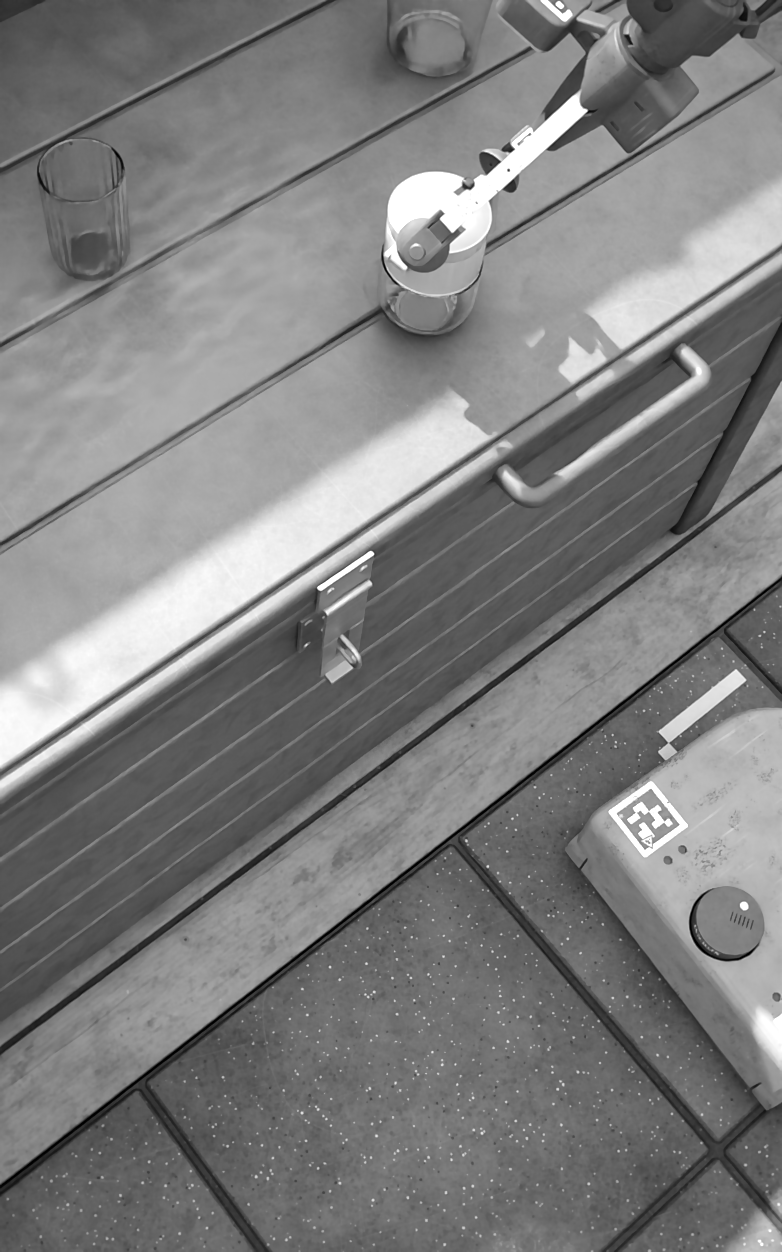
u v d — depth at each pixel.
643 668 1.818
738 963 1.507
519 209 1.293
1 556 1.109
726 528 1.913
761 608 1.868
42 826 1.192
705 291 1.273
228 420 1.176
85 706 1.064
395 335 1.225
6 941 1.352
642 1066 1.619
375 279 1.247
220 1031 1.592
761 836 1.568
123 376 1.185
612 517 1.639
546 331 1.240
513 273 1.263
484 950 1.654
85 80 1.314
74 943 1.502
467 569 1.429
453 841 1.710
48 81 1.310
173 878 1.563
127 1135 1.538
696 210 1.311
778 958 1.513
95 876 1.382
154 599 1.105
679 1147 1.581
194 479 1.151
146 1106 1.552
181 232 1.251
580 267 1.272
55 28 1.337
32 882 1.278
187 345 1.203
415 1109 1.575
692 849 1.555
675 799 1.577
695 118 1.362
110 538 1.123
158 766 1.268
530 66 1.367
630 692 1.803
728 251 1.294
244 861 1.672
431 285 1.149
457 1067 1.597
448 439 1.186
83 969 1.606
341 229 1.267
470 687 1.787
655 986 1.652
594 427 1.359
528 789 1.739
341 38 1.362
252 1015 1.602
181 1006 1.598
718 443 1.704
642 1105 1.596
